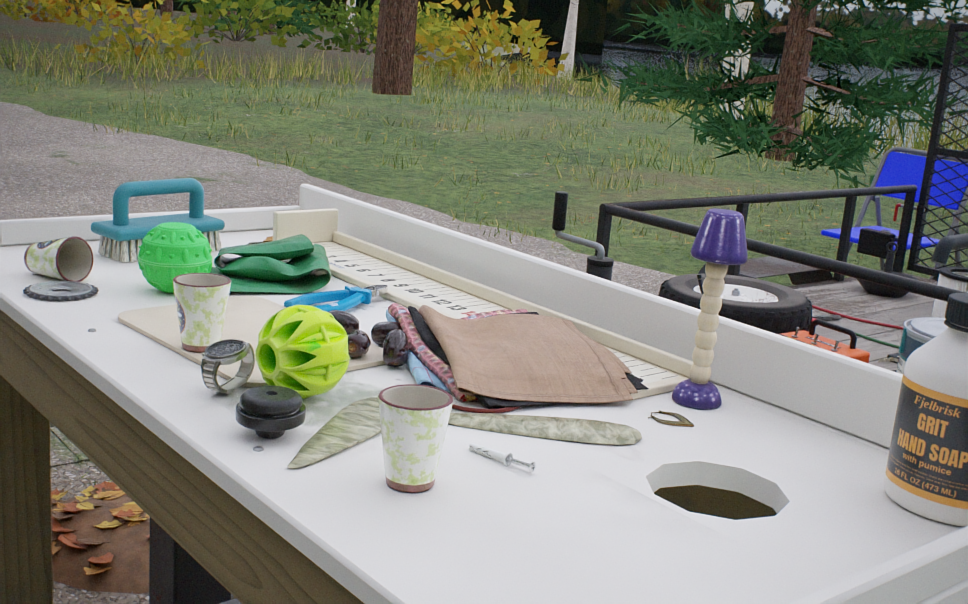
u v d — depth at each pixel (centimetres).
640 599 62.5
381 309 118.0
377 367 99.0
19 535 138.1
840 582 59.9
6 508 136.2
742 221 91.6
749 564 67.7
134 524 244.4
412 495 73.6
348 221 147.4
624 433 86.8
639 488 77.5
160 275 114.9
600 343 108.7
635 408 93.7
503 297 119.4
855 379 90.3
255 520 76.2
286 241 127.8
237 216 150.2
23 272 121.3
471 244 127.5
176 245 114.4
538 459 81.2
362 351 98.7
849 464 85.0
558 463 80.8
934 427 74.8
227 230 149.8
